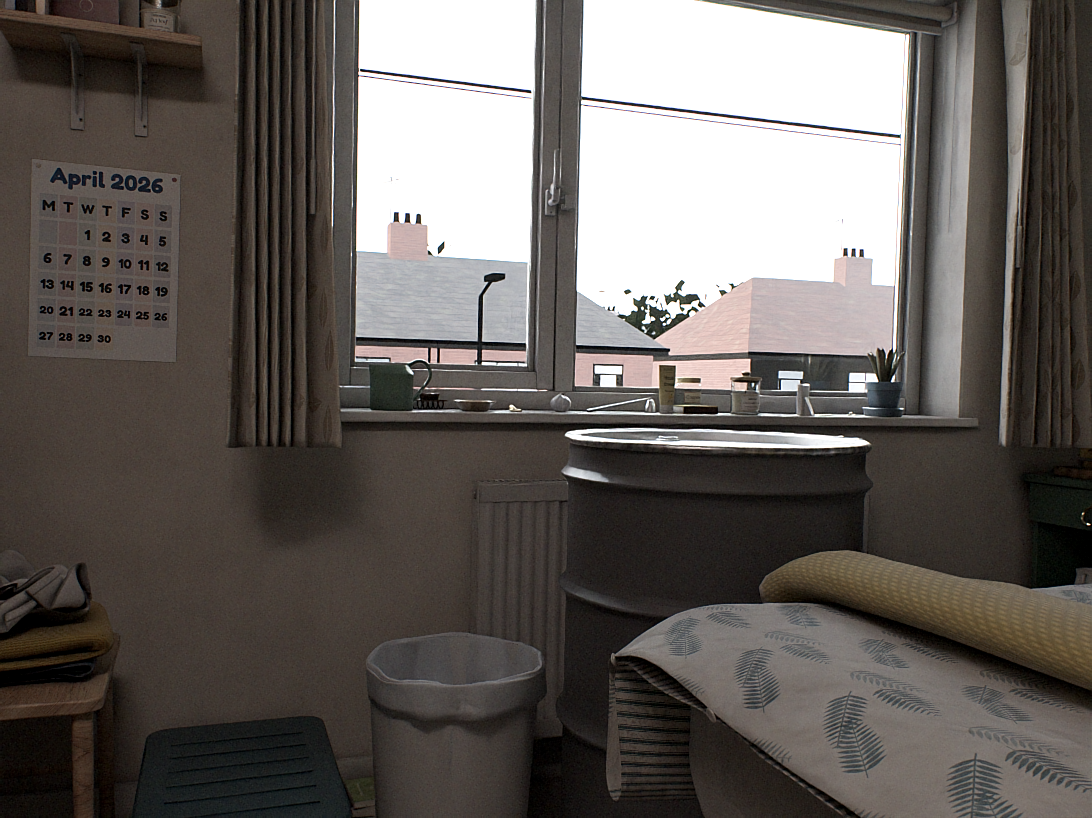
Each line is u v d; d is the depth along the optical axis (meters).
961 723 0.945
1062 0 2.641
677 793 1.405
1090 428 2.587
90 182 2.025
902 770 0.893
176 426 2.100
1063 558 2.872
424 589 2.293
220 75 2.100
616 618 1.840
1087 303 2.918
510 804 1.838
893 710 0.989
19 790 2.031
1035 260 2.625
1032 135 2.655
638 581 1.809
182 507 2.110
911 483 2.738
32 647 1.605
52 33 1.883
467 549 2.323
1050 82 2.617
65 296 2.018
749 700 1.107
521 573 2.271
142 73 2.046
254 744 1.991
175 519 2.107
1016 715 0.988
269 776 1.835
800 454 1.754
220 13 2.095
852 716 1.001
